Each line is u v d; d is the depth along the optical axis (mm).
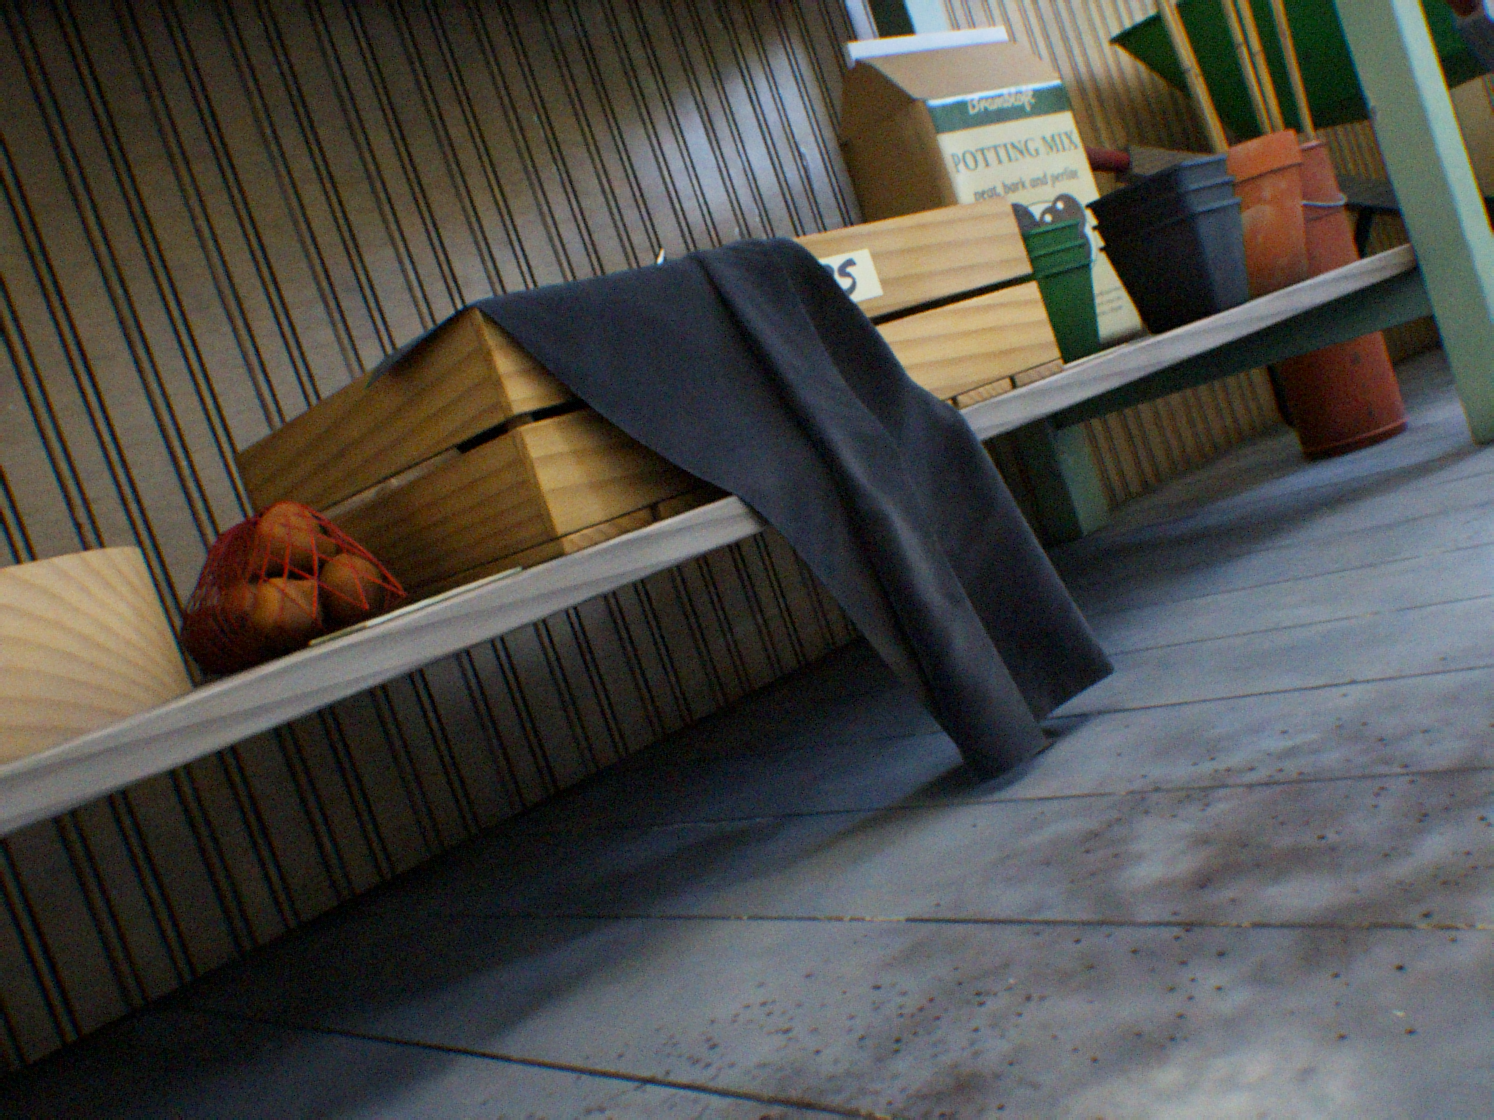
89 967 965
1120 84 2080
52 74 1058
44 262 1030
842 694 1210
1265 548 1193
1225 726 737
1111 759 750
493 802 1190
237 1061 769
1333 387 1581
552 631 1259
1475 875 472
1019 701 786
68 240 1044
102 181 1068
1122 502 1880
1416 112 1283
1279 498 1437
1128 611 1131
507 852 1057
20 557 984
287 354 1141
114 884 985
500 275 1293
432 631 583
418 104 1268
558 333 705
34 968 946
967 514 814
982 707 763
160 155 1102
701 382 745
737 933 684
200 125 1128
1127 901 556
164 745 506
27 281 1020
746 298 783
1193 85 1598
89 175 1063
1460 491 1140
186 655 1047
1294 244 1300
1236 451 2005
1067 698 826
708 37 1529
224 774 1049
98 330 1047
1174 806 644
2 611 536
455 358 710
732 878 779
